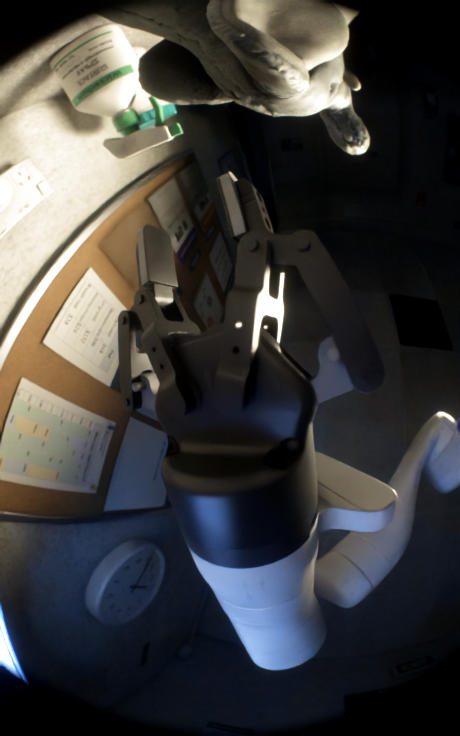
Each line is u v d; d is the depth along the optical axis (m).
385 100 0.636
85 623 0.203
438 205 1.311
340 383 0.073
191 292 0.631
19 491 0.191
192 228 0.584
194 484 0.071
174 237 0.509
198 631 0.797
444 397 1.111
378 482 0.097
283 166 1.705
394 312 1.527
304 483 0.075
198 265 0.653
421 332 1.371
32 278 0.222
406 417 1.172
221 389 0.080
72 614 0.188
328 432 1.314
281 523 0.068
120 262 0.367
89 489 0.318
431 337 1.322
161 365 0.098
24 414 0.217
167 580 0.562
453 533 0.651
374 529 0.076
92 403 0.340
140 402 0.125
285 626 0.072
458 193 1.019
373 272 1.792
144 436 0.476
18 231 0.179
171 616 0.554
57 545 0.235
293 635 0.072
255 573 0.067
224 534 0.067
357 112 0.907
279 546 0.068
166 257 0.116
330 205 1.962
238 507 0.066
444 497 0.817
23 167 0.125
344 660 0.376
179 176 0.466
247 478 0.069
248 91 0.074
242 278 0.078
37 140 0.131
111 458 0.379
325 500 0.100
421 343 1.335
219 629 0.795
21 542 0.171
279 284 0.091
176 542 0.636
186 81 0.073
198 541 0.074
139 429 0.459
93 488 0.320
